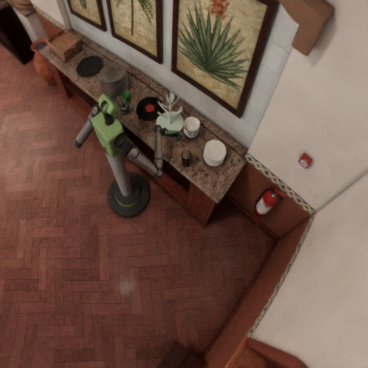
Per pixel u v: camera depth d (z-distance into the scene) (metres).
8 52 4.087
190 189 2.484
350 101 1.177
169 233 2.909
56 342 2.281
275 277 2.051
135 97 2.521
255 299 2.168
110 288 2.602
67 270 2.628
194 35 1.780
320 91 1.289
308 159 1.692
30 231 2.761
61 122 3.444
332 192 1.743
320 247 1.497
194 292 2.655
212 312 2.573
